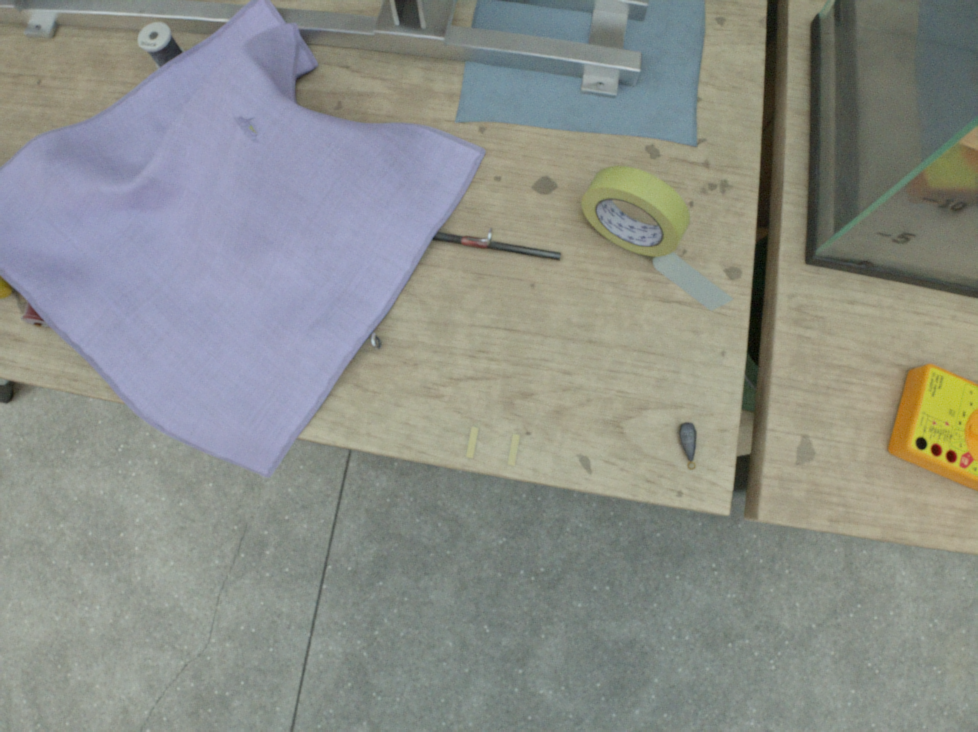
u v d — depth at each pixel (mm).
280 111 401
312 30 480
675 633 1136
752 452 440
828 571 1152
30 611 1164
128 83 494
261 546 1186
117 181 446
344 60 493
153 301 446
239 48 414
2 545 1193
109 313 435
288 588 1168
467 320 442
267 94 402
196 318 445
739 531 1173
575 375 432
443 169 467
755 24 494
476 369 434
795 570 1155
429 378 434
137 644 1148
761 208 1134
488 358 436
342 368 428
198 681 1132
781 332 436
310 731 1110
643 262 449
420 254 447
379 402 431
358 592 1164
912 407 403
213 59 492
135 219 462
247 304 447
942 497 407
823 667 1114
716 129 472
